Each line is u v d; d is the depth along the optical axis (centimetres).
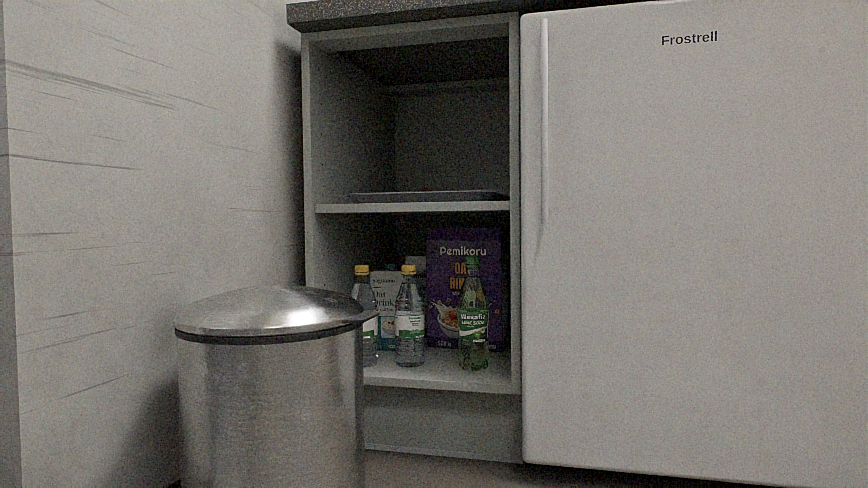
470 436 112.8
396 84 157.6
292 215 116.5
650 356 94.8
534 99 97.8
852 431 87.8
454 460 112.1
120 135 72.8
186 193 85.0
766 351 90.4
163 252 80.3
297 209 118.5
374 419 117.8
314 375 68.2
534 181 98.4
